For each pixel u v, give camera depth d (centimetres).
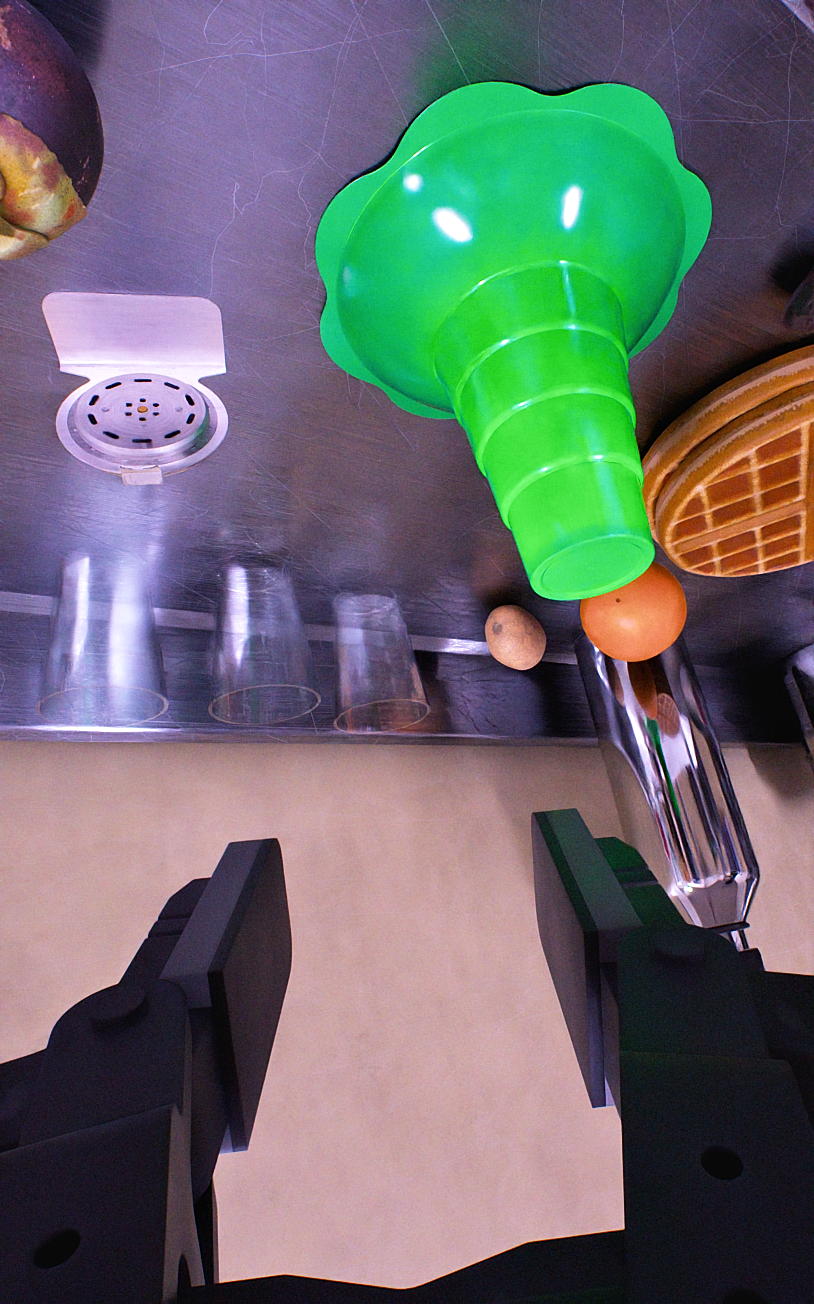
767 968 70.9
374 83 23.1
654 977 7.4
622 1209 52.7
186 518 40.8
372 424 36.8
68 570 43.1
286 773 52.7
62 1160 5.2
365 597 52.5
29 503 37.4
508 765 64.0
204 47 21.4
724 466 38.3
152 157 23.8
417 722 57.1
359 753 56.6
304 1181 42.9
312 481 39.9
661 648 51.6
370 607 54.0
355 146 24.7
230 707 49.4
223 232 26.5
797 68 25.0
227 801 49.6
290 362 32.3
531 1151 50.9
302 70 22.4
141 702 46.3
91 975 41.5
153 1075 6.6
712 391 38.7
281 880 11.8
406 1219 45.0
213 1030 8.3
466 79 23.4
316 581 49.3
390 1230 44.3
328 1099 45.4
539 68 23.5
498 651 55.3
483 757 62.9
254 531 43.0
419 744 58.2
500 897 58.1
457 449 39.7
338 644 56.1
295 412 35.1
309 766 53.9
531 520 25.0
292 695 52.2
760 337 36.2
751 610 67.8
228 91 22.5
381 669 57.3
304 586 49.6
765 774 83.7
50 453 34.6
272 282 28.7
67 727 43.4
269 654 52.6
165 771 48.3
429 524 45.7
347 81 22.9
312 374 33.2
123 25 20.6
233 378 32.6
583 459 24.5
